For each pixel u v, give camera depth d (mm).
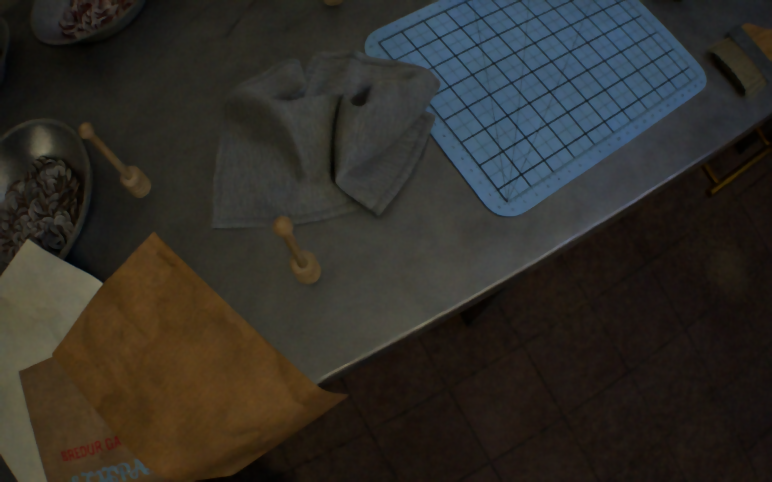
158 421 371
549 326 1211
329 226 421
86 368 384
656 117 447
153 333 394
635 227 1280
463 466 1120
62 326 390
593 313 1217
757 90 454
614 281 1239
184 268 410
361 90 454
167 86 465
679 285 1232
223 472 420
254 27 483
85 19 482
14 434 368
